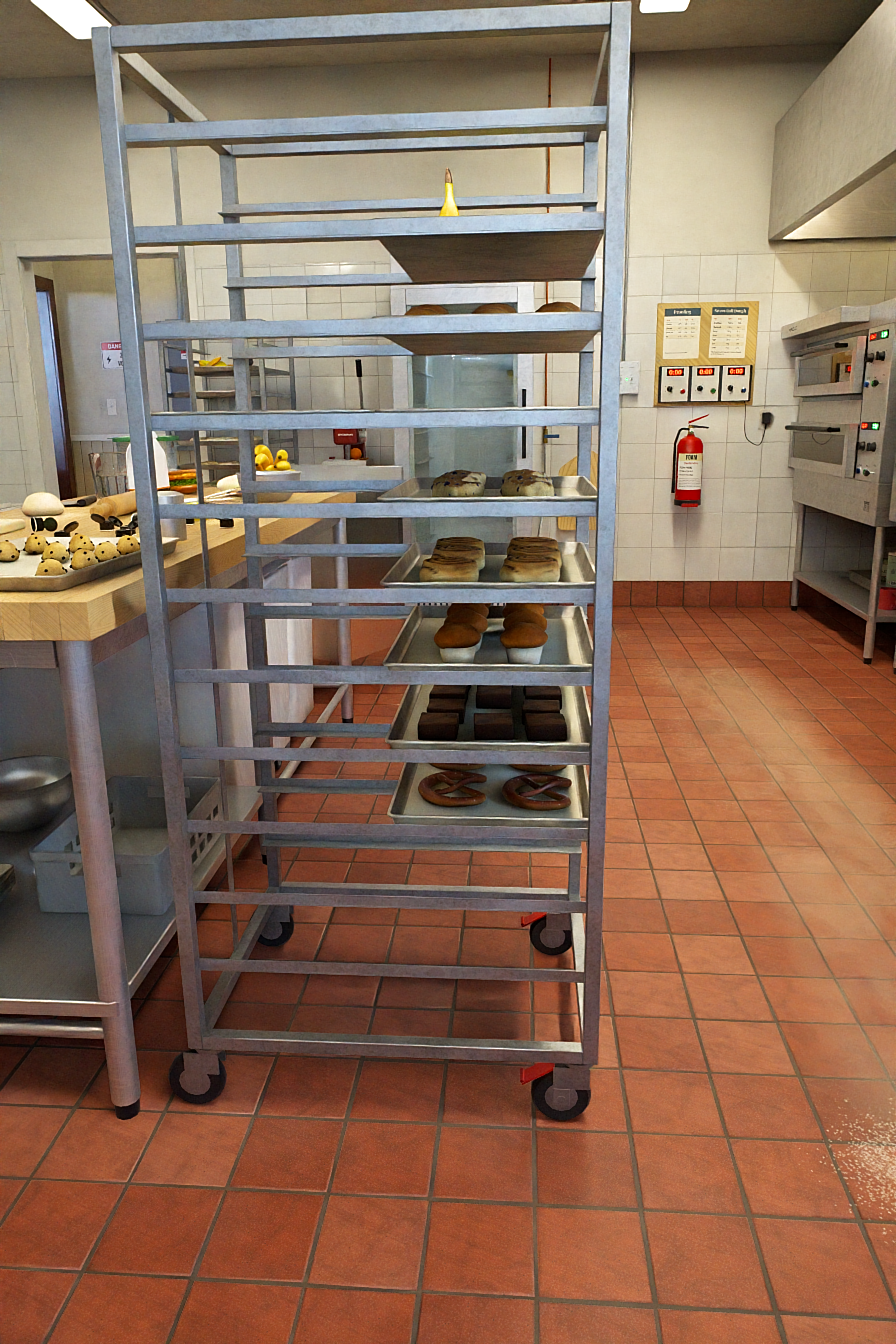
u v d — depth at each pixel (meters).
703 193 5.196
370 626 4.030
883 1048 1.765
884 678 4.188
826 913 2.241
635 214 5.249
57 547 1.672
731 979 1.986
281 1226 1.396
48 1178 1.492
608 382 1.274
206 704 2.509
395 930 2.194
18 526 2.215
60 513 2.571
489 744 1.468
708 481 5.584
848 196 5.105
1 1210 1.430
